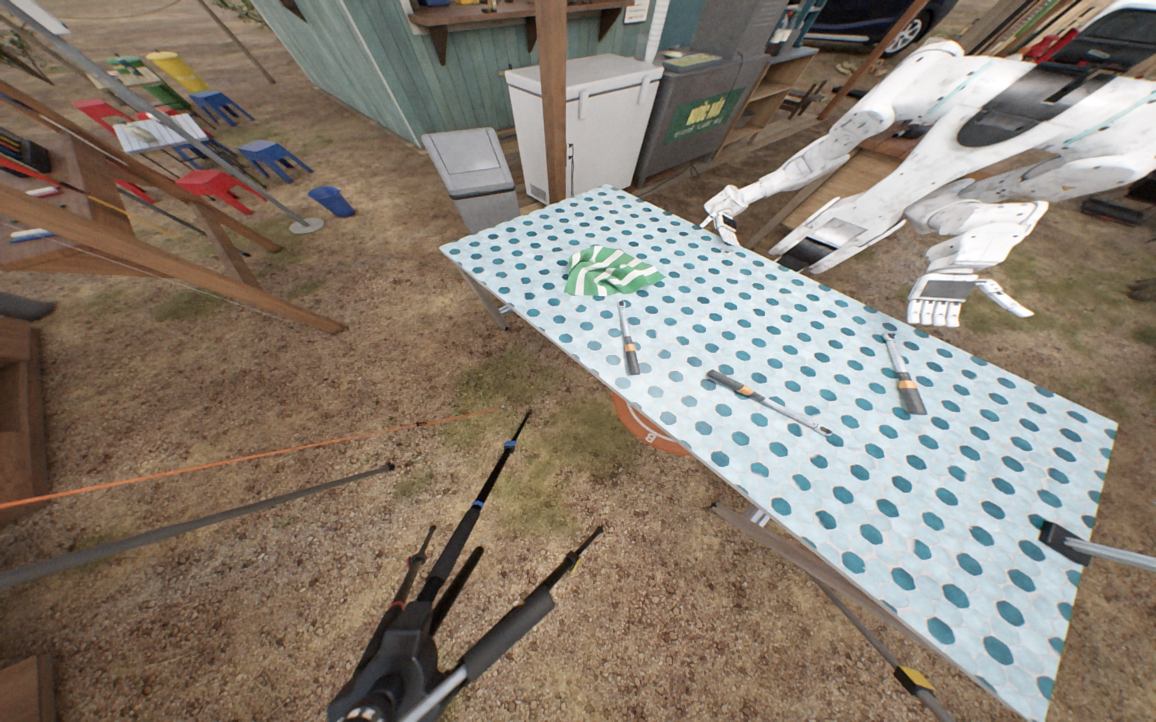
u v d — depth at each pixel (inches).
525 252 31.43
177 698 30.82
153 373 52.19
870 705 31.57
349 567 37.29
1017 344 60.03
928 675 32.94
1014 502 18.53
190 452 44.76
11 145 36.15
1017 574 16.43
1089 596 37.21
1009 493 18.82
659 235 33.65
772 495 18.46
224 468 43.58
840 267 72.61
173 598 35.27
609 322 26.17
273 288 64.53
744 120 103.06
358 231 76.74
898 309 64.92
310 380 52.06
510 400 50.70
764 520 34.38
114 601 35.01
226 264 45.12
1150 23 13.30
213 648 32.96
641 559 38.40
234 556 37.68
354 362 54.33
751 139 111.05
